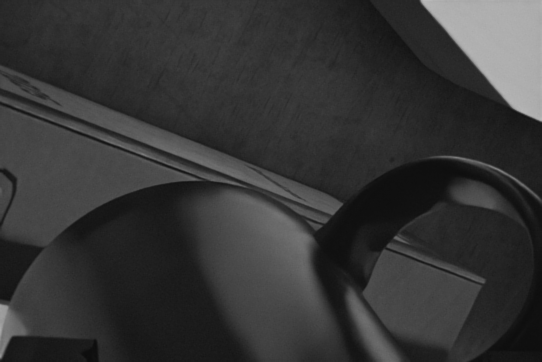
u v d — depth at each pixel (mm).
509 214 290
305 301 269
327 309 269
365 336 265
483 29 479
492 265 641
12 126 419
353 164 583
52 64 501
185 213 297
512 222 638
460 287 530
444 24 506
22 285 308
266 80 549
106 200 442
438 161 301
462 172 295
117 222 299
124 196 308
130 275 281
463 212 622
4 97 414
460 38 507
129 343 263
